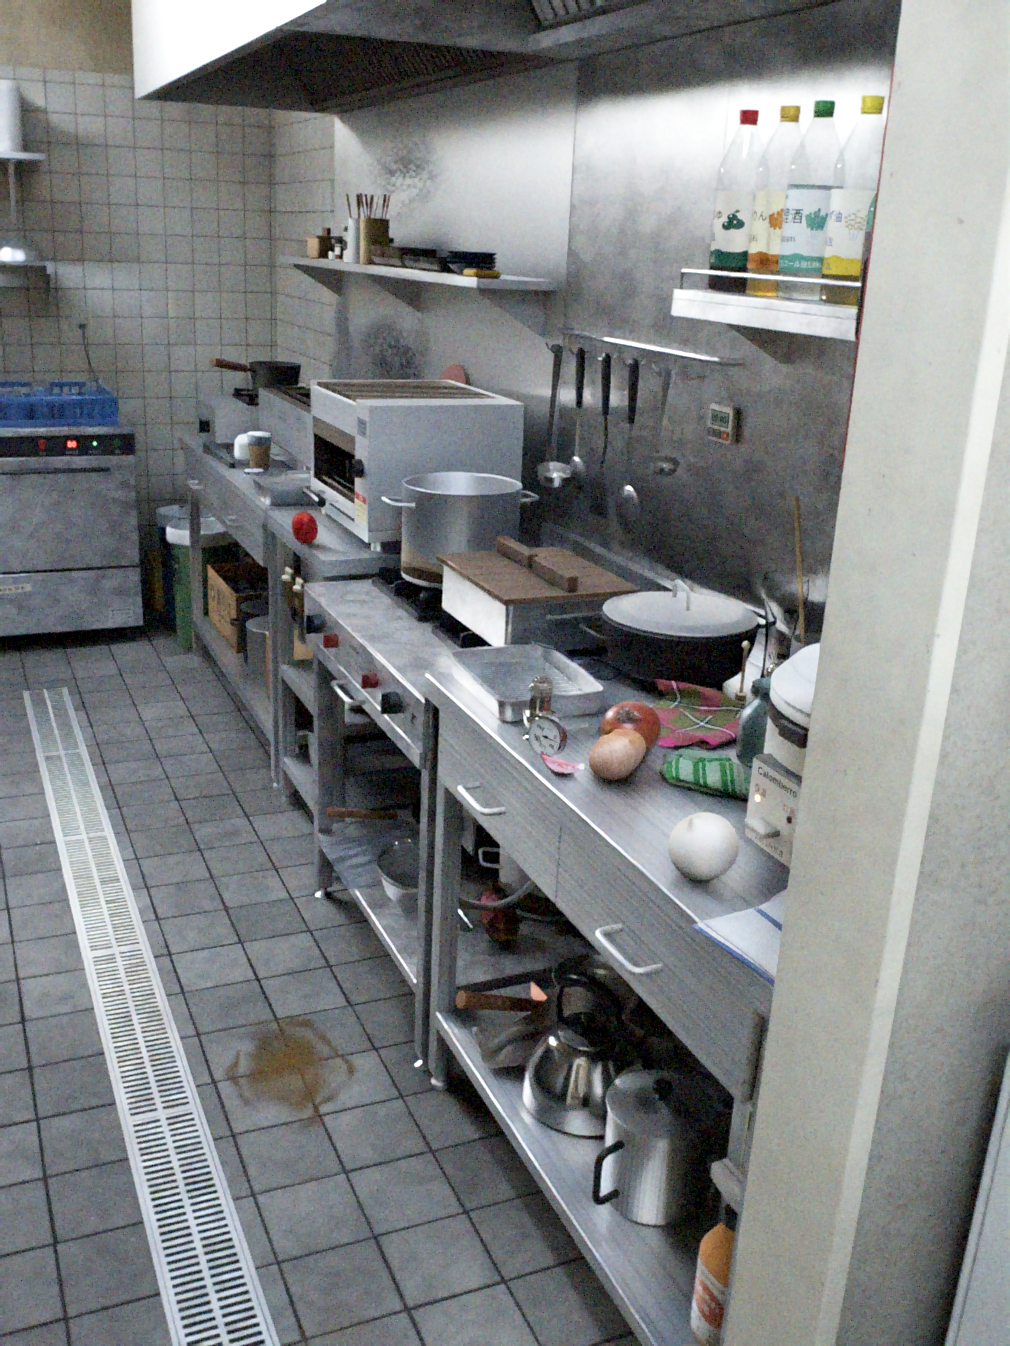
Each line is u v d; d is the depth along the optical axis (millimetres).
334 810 2775
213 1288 1868
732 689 2087
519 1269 1931
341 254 3710
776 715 1447
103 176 4706
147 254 4854
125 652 4612
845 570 1057
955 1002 1126
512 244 3021
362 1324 1820
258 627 3793
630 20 2202
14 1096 2259
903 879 1037
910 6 928
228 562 4639
